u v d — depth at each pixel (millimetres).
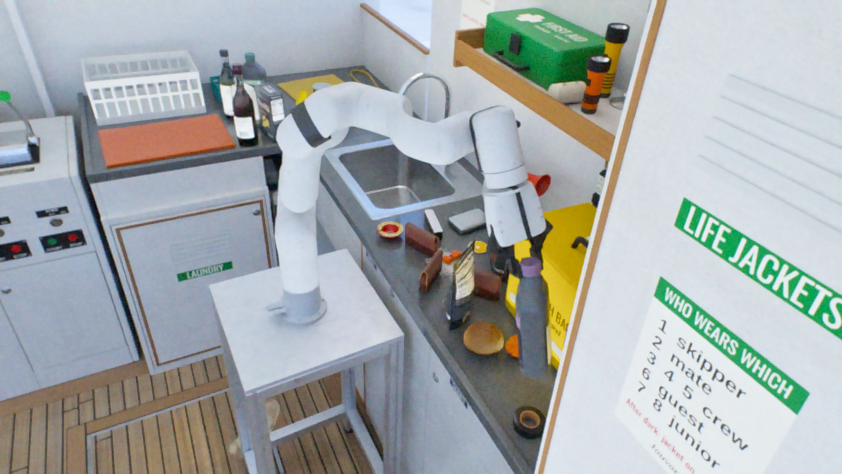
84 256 2206
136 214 2093
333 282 1713
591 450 951
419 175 2294
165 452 2207
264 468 1566
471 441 1393
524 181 1080
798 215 557
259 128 2357
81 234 2155
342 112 1134
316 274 1531
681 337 721
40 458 2177
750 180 593
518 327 1119
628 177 739
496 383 1353
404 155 2343
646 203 722
